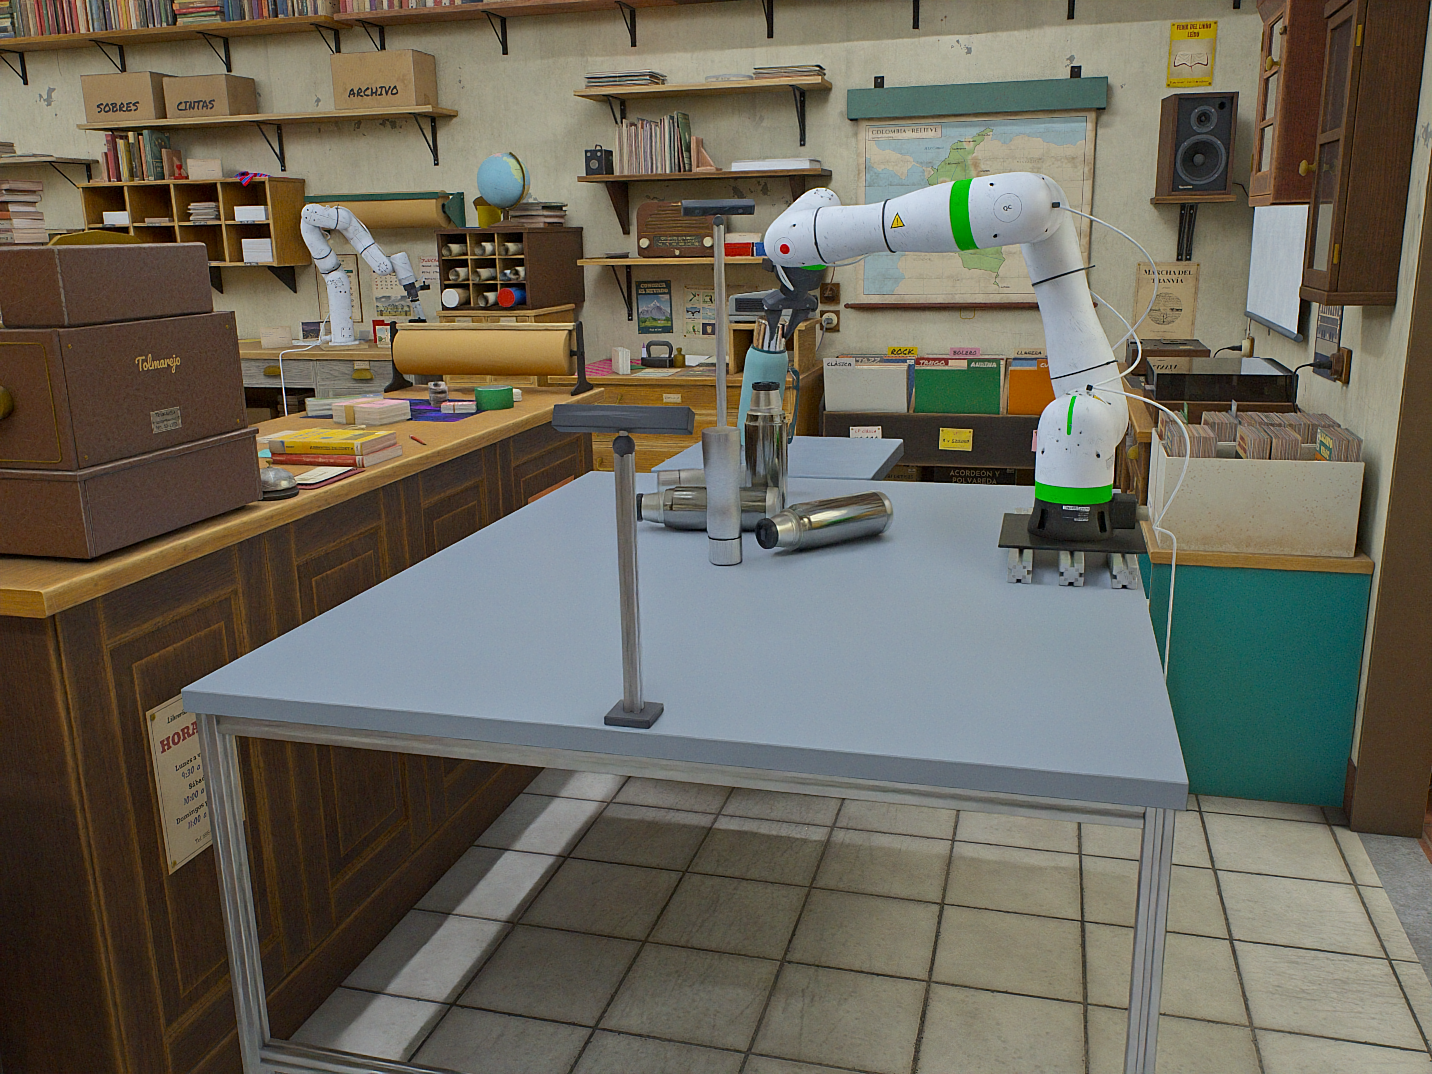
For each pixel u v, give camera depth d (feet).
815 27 16.271
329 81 18.302
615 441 4.735
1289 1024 7.084
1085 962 7.718
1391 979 7.481
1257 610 9.451
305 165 18.743
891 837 9.347
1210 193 14.797
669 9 16.719
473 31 17.526
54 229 19.309
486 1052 6.986
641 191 17.443
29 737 5.491
